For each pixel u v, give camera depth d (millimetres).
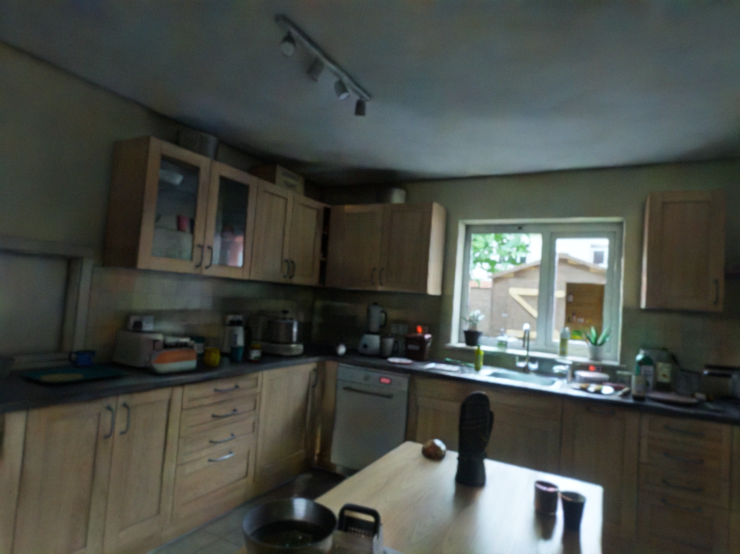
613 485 2465
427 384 3031
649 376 2653
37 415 1692
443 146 2941
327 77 2121
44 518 1735
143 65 2134
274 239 3248
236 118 2716
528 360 3166
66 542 1811
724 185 2794
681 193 2631
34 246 2151
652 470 2378
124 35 1884
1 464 1596
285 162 3568
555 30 1640
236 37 1838
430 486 1499
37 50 2064
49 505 1749
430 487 1490
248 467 2724
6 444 1607
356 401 3262
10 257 2158
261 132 2927
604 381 2851
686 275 2594
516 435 2730
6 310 2152
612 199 3090
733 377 2505
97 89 2395
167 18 1741
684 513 2304
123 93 2472
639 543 2433
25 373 1972
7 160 2051
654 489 2367
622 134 2536
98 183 2419
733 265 2361
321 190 4287
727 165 2795
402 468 1641
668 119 2303
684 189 2894
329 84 2190
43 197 2187
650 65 1823
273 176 3257
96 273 2421
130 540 2051
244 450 2688
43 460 1723
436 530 1212
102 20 1786
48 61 2163
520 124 2500
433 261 3436
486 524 1266
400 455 1776
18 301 2194
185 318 2947
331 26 1715
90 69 2215
